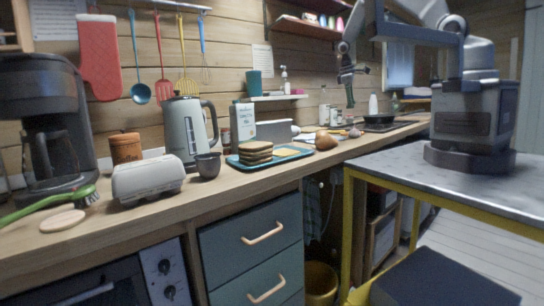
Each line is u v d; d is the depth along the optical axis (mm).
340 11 1384
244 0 1058
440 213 1613
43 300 359
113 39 701
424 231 1428
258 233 560
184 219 421
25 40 565
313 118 1455
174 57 900
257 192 521
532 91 1895
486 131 423
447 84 400
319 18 1260
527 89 1929
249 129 837
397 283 687
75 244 316
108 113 782
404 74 2192
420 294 628
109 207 424
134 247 403
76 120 580
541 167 434
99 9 670
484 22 2455
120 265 439
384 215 1081
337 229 1070
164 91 893
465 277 649
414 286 662
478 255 1110
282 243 617
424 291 635
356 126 1307
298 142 965
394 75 2038
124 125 819
